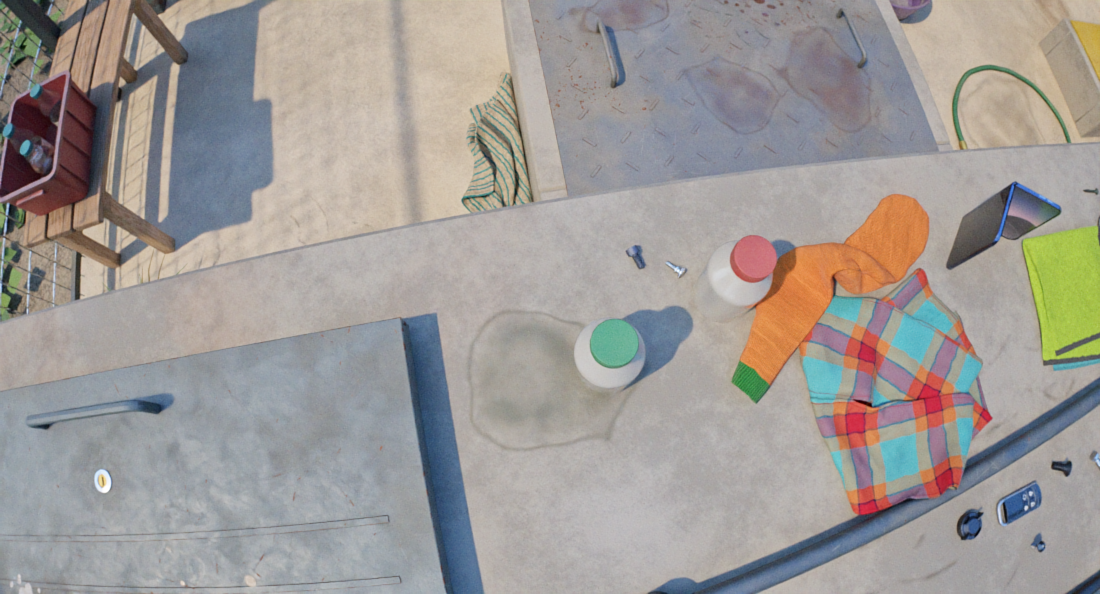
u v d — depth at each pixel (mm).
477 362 669
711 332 676
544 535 634
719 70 1314
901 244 688
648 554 630
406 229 698
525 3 1353
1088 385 661
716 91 1303
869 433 649
